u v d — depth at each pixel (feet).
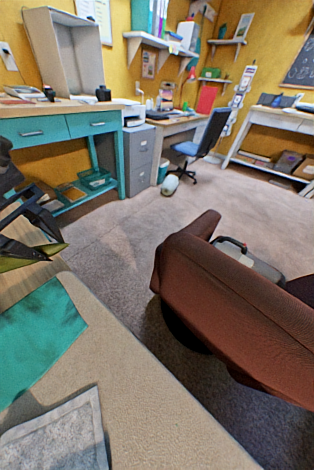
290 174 7.358
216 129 5.312
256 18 6.210
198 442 0.584
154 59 5.405
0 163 0.423
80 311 0.866
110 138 4.669
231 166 9.206
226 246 2.212
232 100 7.299
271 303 0.825
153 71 5.641
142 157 5.106
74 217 4.865
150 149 5.223
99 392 0.653
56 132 2.784
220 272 0.992
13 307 0.850
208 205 6.007
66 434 0.563
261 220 5.606
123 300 3.202
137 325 2.902
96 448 0.547
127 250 4.126
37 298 0.893
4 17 2.667
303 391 0.965
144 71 5.344
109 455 0.548
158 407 0.638
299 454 2.016
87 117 3.077
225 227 5.152
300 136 7.299
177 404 0.648
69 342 0.762
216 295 1.050
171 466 0.543
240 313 0.952
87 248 4.060
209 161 9.326
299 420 2.227
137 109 4.474
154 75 5.750
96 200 5.608
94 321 0.837
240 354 1.353
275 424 2.181
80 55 3.517
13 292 1.150
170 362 2.562
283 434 2.123
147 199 5.939
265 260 4.290
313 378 0.810
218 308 1.128
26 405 0.612
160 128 4.949
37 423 0.565
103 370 0.703
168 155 8.512
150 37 4.196
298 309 0.788
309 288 1.982
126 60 4.695
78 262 3.743
